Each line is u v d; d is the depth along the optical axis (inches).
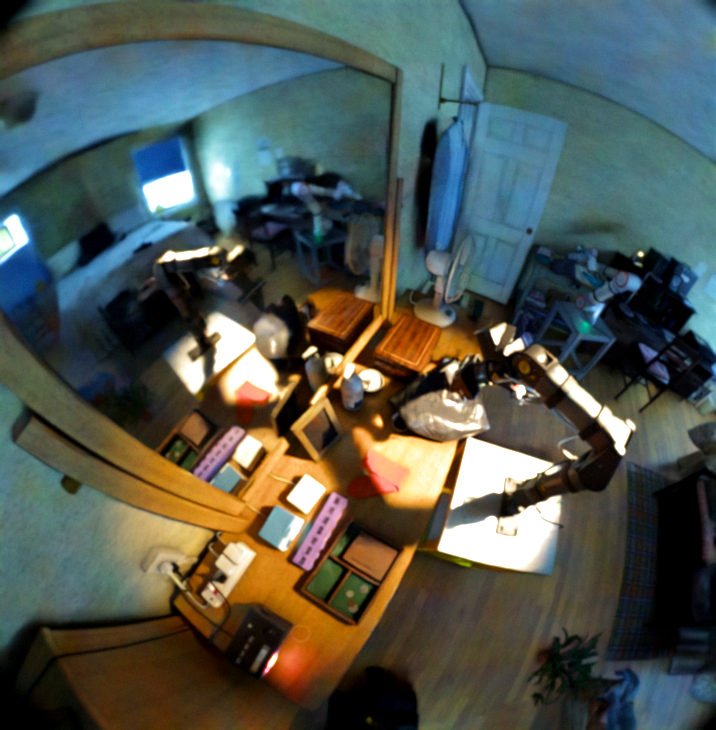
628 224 58.54
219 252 11.30
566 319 65.12
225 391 15.46
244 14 4.06
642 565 31.56
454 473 57.23
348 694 21.29
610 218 61.94
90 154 3.65
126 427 8.96
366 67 12.04
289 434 25.57
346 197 19.20
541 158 58.64
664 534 32.57
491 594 37.10
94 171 4.14
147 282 8.27
